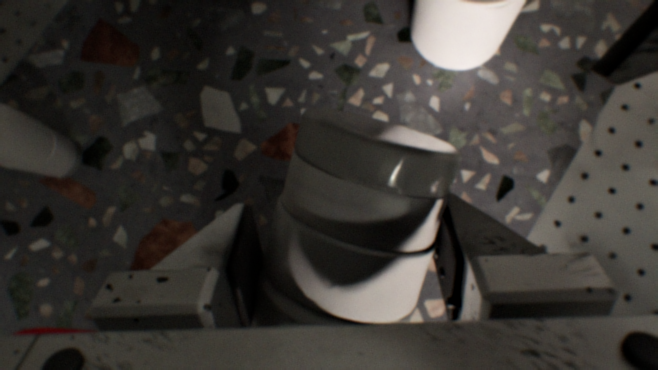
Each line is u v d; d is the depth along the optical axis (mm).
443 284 111
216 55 451
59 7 484
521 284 80
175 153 434
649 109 402
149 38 463
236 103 439
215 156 429
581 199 392
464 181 402
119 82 455
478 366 65
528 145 403
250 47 450
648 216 383
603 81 409
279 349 71
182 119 440
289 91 436
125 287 88
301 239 102
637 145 403
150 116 444
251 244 116
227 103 439
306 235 101
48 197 437
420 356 68
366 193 96
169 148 435
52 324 411
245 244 110
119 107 450
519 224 390
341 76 434
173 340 74
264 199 416
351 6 448
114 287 88
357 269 99
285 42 447
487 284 81
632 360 63
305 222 102
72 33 473
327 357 69
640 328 68
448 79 423
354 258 98
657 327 68
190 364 70
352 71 434
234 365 69
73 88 459
